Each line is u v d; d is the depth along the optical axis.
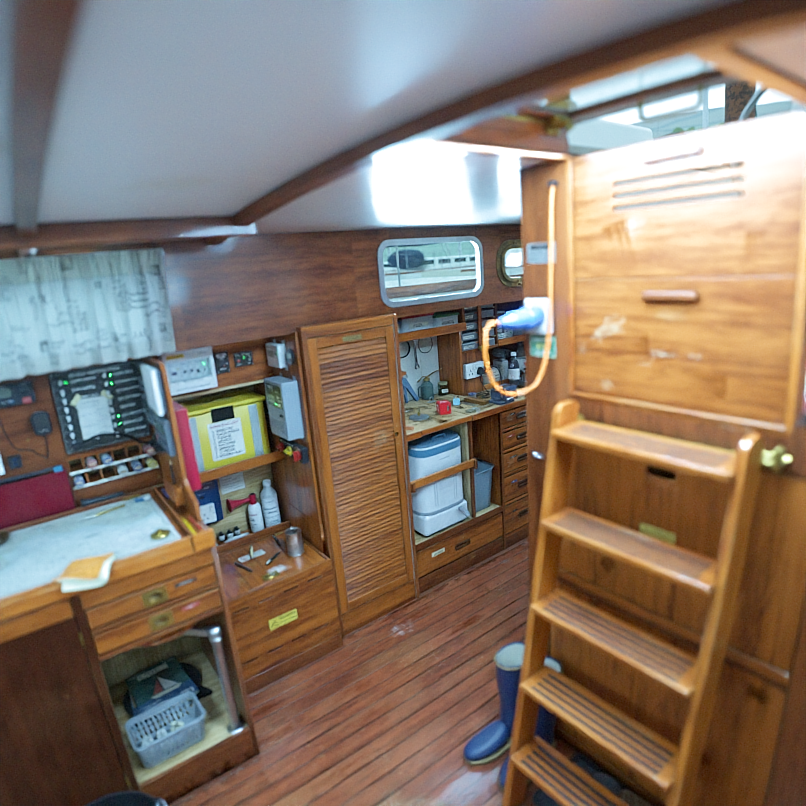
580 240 1.421
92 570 1.457
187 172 1.136
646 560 1.225
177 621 1.657
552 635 1.809
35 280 1.587
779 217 1.037
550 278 1.472
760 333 1.114
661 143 1.192
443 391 3.251
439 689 2.167
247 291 2.057
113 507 1.941
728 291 1.149
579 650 1.721
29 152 0.749
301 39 0.569
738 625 1.268
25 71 0.486
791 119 0.980
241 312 2.056
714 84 1.078
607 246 1.361
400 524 2.655
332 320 2.299
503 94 0.759
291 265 2.149
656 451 1.218
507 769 1.608
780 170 1.016
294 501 2.575
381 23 0.545
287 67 0.647
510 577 2.908
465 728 1.965
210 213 1.602
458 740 1.915
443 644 2.432
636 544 1.295
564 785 1.452
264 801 1.725
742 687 1.289
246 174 1.223
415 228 2.484
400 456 2.579
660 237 1.245
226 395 2.541
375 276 2.394
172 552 1.606
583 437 1.352
